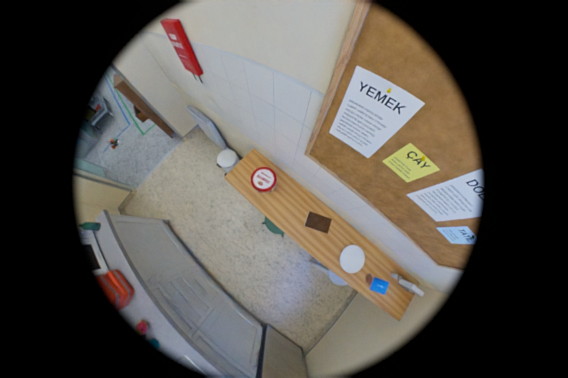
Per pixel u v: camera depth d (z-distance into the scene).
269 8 0.212
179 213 1.682
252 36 0.300
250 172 1.039
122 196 1.563
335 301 1.368
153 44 0.721
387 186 0.391
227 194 1.772
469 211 0.212
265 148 0.942
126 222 0.983
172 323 0.599
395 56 0.154
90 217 1.065
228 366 0.593
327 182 0.701
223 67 0.498
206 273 1.443
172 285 0.892
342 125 0.349
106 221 0.765
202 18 0.322
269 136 0.752
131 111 2.346
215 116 1.156
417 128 0.212
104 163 1.934
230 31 0.320
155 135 2.096
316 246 0.878
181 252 1.333
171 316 0.664
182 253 1.330
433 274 0.543
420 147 0.232
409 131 0.228
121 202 1.591
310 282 1.447
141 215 1.655
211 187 1.800
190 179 1.834
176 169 1.883
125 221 0.972
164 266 0.988
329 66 0.256
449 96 0.136
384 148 0.306
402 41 0.132
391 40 0.141
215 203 1.733
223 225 1.649
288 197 0.982
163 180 1.827
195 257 1.516
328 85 0.297
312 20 0.194
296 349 1.099
